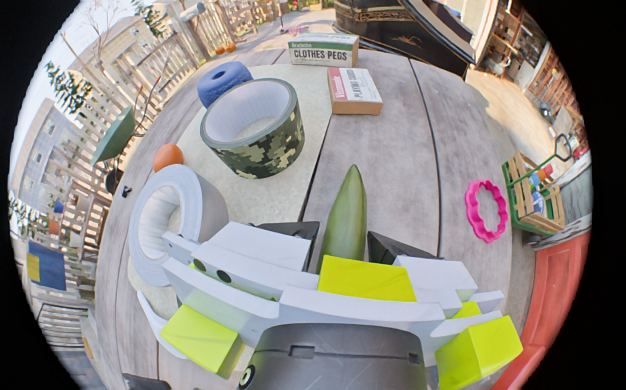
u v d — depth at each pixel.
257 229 0.079
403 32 0.293
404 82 0.219
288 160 0.174
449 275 0.052
